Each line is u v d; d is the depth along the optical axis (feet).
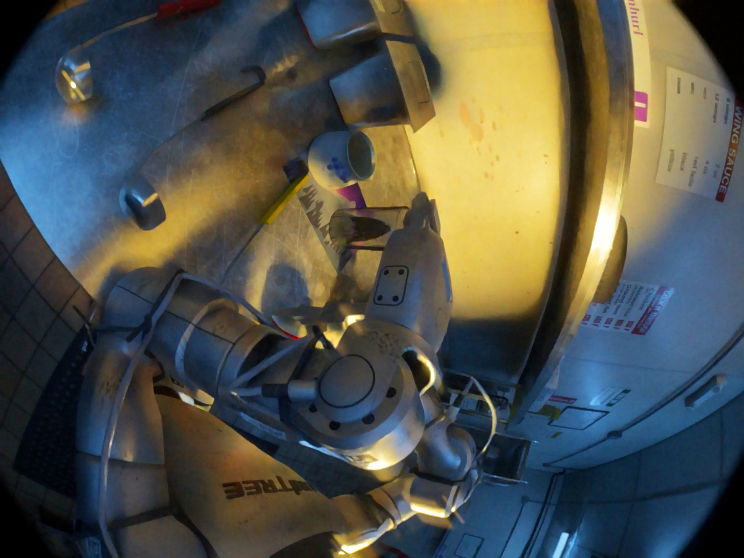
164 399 0.846
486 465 11.655
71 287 1.752
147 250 0.715
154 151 0.593
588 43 0.600
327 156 1.245
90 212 0.501
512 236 2.311
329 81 1.308
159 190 0.715
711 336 1.167
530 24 0.896
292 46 1.025
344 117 1.472
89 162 0.453
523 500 9.087
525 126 1.515
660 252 1.360
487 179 2.034
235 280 1.071
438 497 0.605
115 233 0.598
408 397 0.328
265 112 1.029
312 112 1.278
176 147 0.728
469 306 3.392
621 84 0.442
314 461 6.294
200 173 0.844
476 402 4.504
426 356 0.402
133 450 0.279
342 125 1.512
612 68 0.423
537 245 2.217
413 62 1.156
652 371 2.169
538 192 1.848
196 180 0.837
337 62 1.343
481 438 8.536
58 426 1.318
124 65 0.418
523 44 1.040
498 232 2.369
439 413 0.773
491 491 10.370
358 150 1.458
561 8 0.637
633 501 2.783
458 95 1.604
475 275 2.941
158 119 0.628
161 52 0.515
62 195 0.394
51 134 0.289
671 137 0.747
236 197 1.012
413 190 2.392
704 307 1.157
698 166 0.668
